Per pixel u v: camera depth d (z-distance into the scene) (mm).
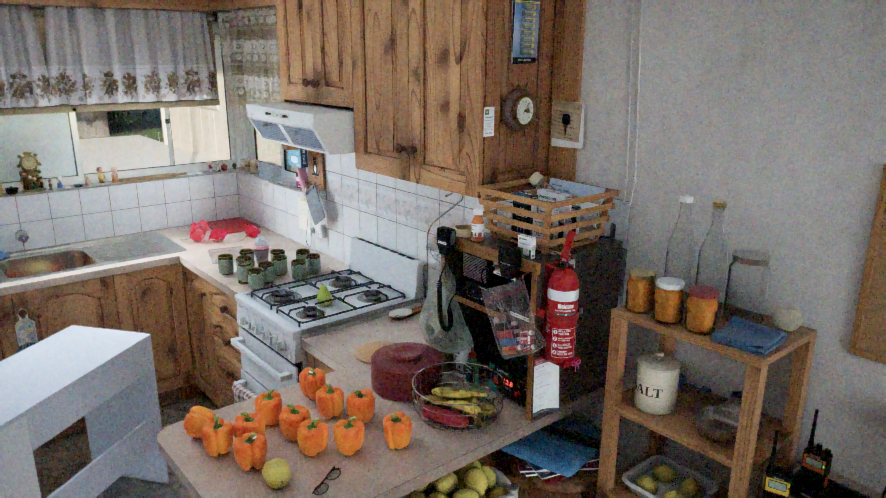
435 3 2181
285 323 2711
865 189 1622
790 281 1798
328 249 3677
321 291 2901
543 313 1946
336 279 3187
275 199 4067
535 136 2300
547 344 1967
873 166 1600
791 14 1679
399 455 1891
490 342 2481
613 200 2181
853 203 1647
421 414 2103
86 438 3581
